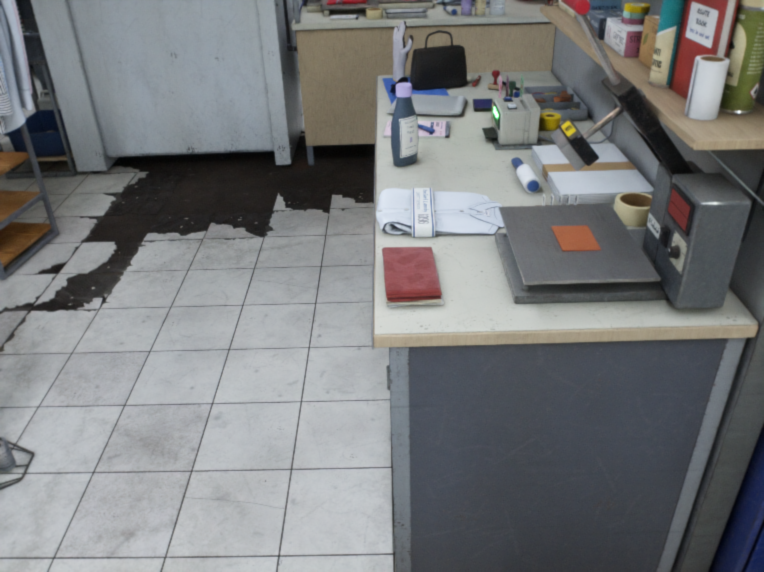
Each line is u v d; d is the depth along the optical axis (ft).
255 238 11.823
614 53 5.303
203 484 7.103
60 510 6.855
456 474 4.986
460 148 7.001
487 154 6.834
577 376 4.493
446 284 4.751
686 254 4.079
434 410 4.652
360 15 13.520
